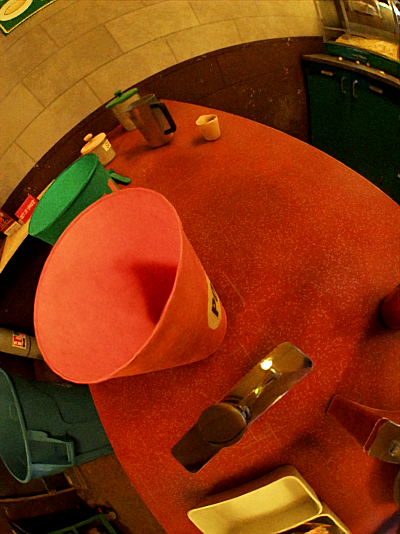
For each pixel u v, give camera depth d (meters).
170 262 0.206
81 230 0.147
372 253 0.191
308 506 0.086
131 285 0.211
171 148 0.437
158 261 0.205
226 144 0.369
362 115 0.716
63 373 0.088
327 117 0.983
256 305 0.224
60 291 0.143
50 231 0.173
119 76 0.569
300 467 0.128
